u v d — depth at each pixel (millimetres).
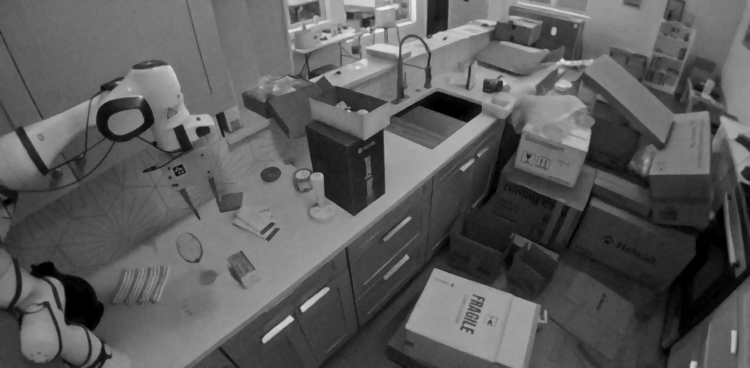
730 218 1314
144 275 1115
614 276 1997
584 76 2063
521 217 2281
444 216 2026
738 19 3311
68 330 635
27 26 513
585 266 2098
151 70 516
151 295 1035
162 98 548
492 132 2084
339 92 1330
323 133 1209
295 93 1548
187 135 612
